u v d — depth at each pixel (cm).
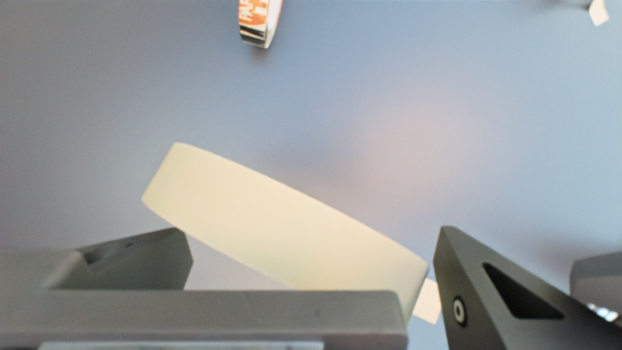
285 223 7.3
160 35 38.7
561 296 7.8
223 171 7.9
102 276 6.5
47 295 5.0
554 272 44.7
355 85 40.9
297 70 40.2
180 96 39.3
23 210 38.8
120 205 39.6
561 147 43.6
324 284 7.3
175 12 38.6
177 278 10.0
